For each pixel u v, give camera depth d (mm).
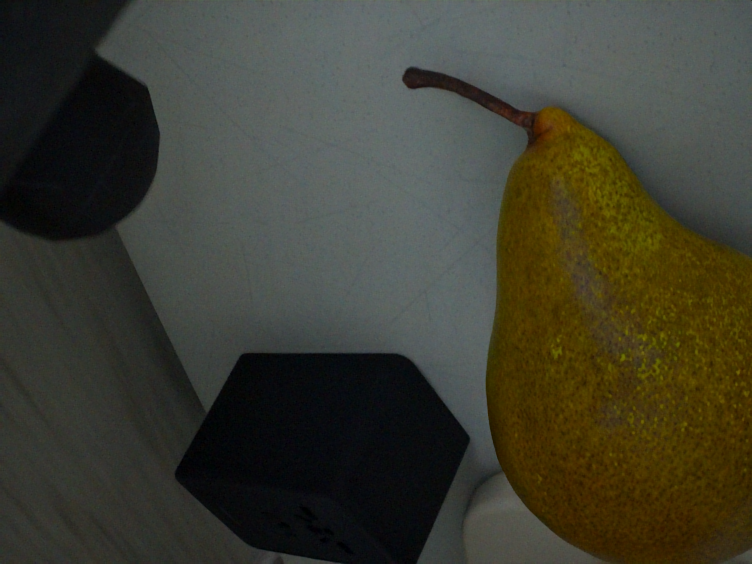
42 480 385
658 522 214
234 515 375
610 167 227
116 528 442
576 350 216
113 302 406
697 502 211
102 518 430
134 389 434
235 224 332
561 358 218
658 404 208
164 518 480
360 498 328
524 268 227
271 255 338
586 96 233
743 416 206
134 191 101
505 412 231
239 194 319
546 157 228
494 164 263
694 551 221
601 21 215
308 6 246
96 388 407
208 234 343
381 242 308
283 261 337
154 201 342
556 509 225
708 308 212
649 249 220
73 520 410
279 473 340
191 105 294
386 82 256
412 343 344
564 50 225
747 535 221
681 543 218
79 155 95
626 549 223
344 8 242
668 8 204
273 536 376
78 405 398
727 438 206
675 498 211
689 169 236
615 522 218
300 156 292
